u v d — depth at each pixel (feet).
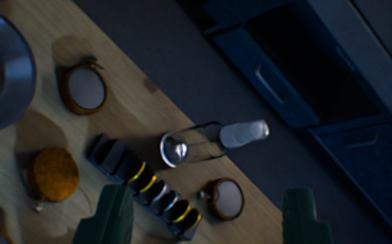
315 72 6.928
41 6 1.732
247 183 2.203
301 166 7.297
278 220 2.284
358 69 5.868
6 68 1.597
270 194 6.786
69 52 1.768
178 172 1.976
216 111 6.430
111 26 5.647
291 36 6.732
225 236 2.070
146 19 5.979
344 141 6.875
